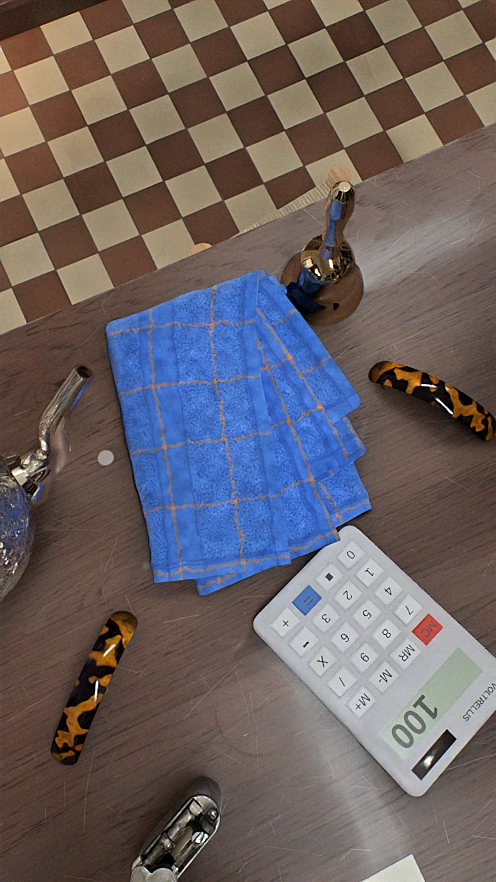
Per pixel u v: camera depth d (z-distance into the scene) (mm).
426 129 1680
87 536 524
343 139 1676
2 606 512
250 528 502
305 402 523
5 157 1671
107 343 535
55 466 478
